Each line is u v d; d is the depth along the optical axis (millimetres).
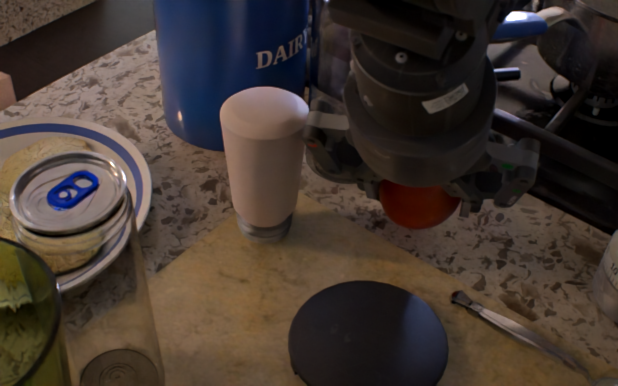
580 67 614
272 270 489
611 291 454
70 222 297
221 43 515
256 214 479
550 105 684
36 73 2321
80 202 308
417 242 517
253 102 449
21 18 2475
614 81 603
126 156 553
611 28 575
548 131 574
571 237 527
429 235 523
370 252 506
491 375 430
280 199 472
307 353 425
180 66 540
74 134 576
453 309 469
